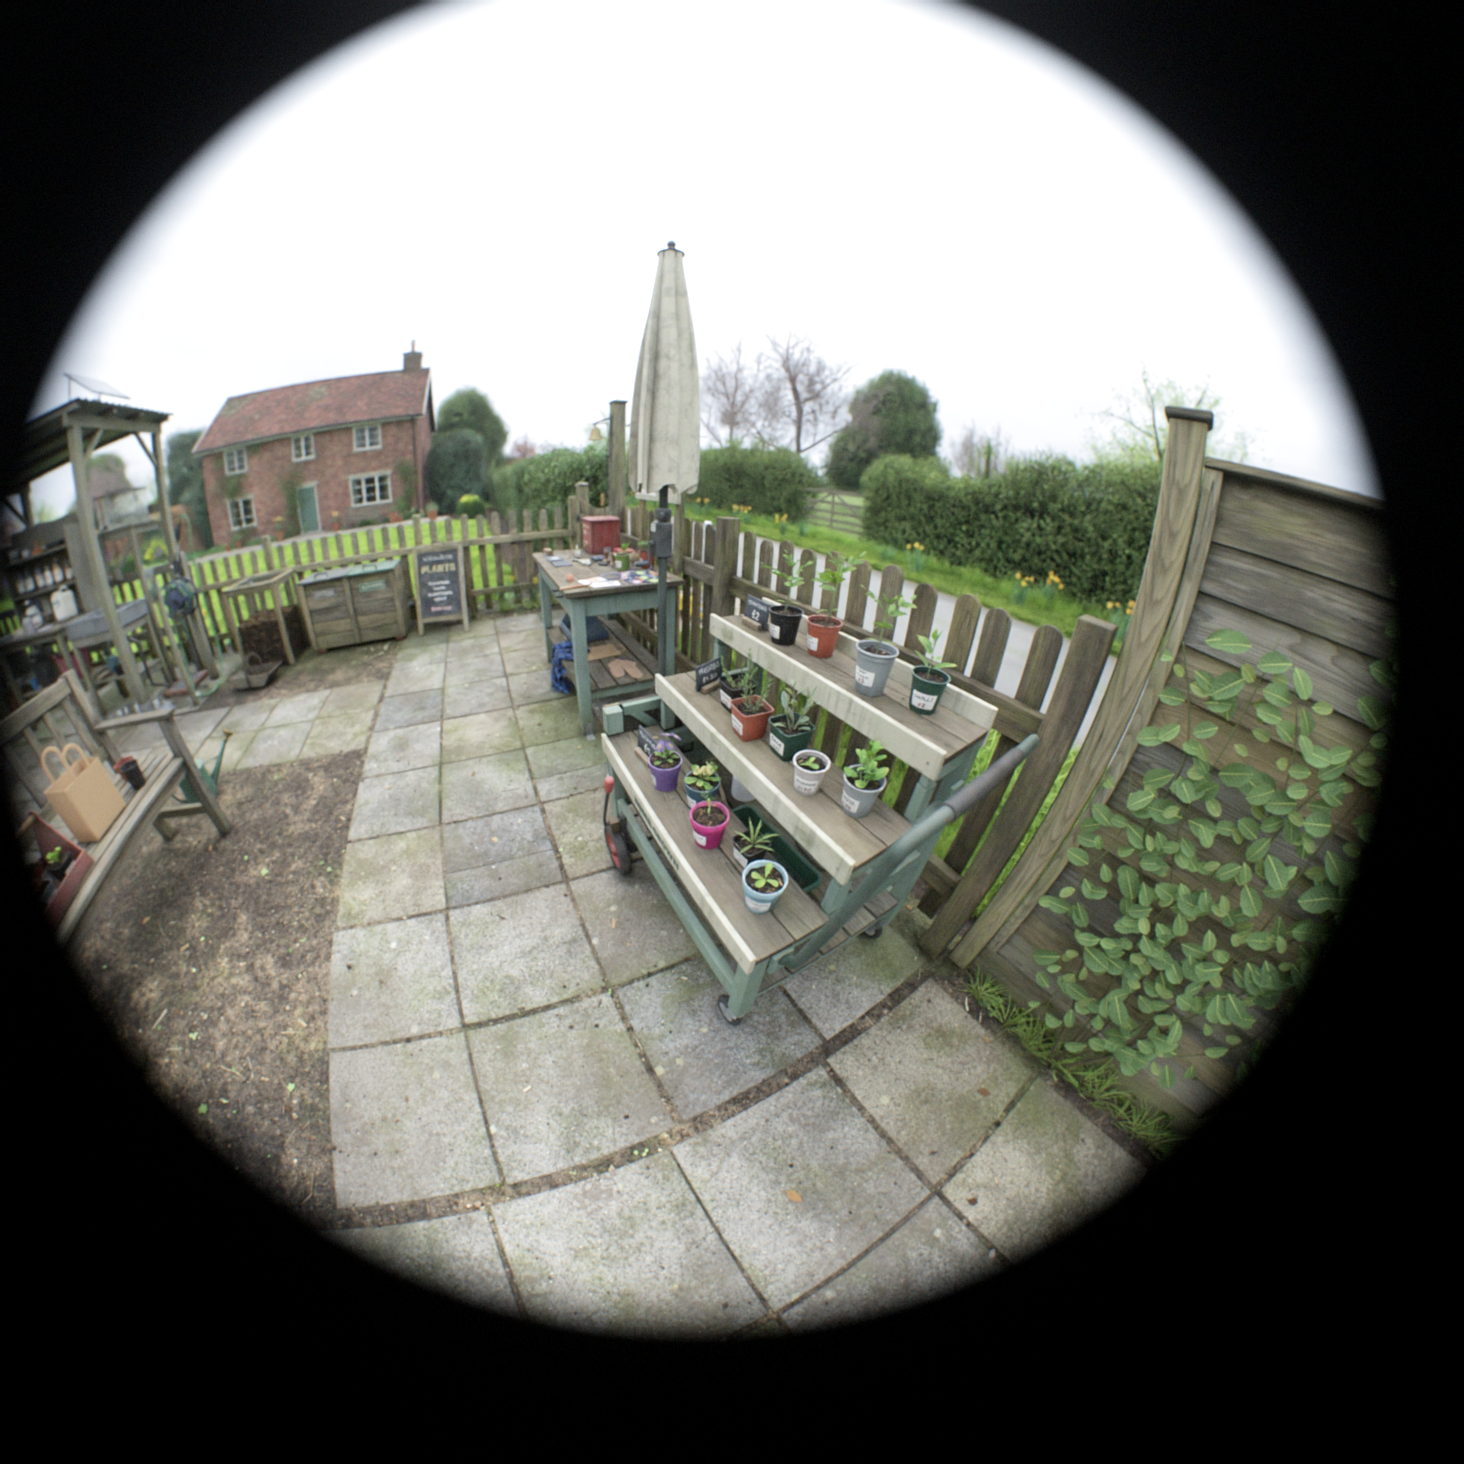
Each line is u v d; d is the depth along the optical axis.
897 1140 0.546
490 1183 0.436
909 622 1.139
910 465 7.621
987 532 6.344
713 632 1.400
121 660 1.521
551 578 2.164
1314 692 0.272
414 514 14.924
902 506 7.975
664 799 1.118
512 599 4.520
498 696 2.557
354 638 3.121
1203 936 0.404
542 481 5.031
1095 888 0.610
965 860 1.020
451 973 0.953
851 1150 0.545
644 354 1.383
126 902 0.653
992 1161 0.428
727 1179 0.506
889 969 1.027
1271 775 0.338
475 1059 0.725
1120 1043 0.448
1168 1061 0.371
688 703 1.220
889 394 18.599
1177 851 0.462
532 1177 0.472
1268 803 0.306
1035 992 0.752
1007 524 6.023
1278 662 0.311
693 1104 0.687
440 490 16.441
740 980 0.754
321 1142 0.383
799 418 14.546
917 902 1.254
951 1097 0.617
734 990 0.794
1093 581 4.792
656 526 1.683
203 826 1.147
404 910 1.120
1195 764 0.439
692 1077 0.756
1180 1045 0.362
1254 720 0.376
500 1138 0.545
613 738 1.376
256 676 2.311
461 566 3.482
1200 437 0.388
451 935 1.079
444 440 16.514
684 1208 0.441
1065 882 0.735
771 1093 0.712
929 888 1.140
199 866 0.964
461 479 16.681
